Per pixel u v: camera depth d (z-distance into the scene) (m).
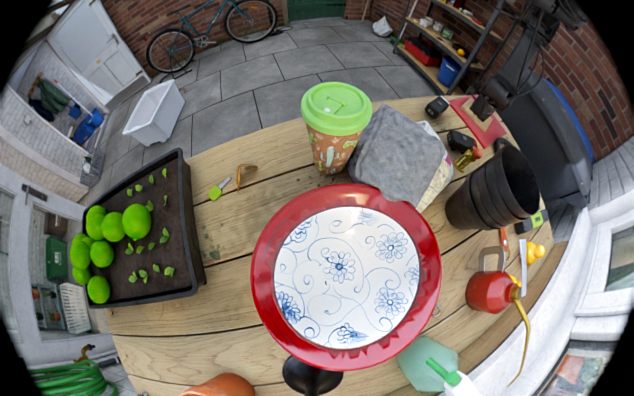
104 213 0.234
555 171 0.281
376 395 0.203
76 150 1.008
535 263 0.250
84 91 0.999
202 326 0.242
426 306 0.195
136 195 0.263
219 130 1.341
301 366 0.214
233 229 0.289
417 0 1.049
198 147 1.301
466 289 0.248
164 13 0.991
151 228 0.245
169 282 0.221
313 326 0.214
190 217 0.272
